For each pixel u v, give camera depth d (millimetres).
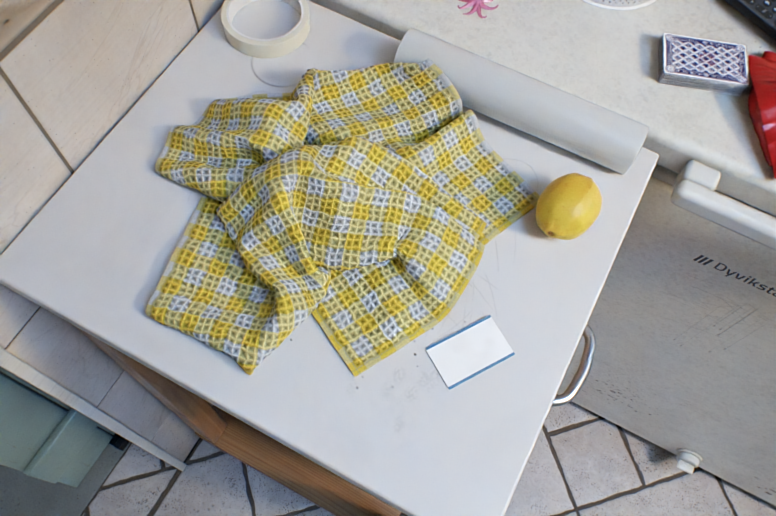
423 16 729
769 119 658
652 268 876
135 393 990
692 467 1318
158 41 661
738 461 1244
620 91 697
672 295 904
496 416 548
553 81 699
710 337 944
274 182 557
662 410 1223
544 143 665
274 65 692
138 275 587
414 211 589
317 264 576
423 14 730
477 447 537
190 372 552
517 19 733
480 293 594
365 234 574
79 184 622
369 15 739
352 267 575
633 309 983
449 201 612
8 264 586
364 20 748
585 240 621
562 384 1354
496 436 541
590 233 624
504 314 586
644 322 998
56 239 598
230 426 1272
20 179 576
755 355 925
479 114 677
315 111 656
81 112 607
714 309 883
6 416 987
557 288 599
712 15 748
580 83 699
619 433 1419
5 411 979
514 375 563
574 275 605
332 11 727
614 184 648
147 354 557
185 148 627
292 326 549
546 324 584
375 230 577
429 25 724
